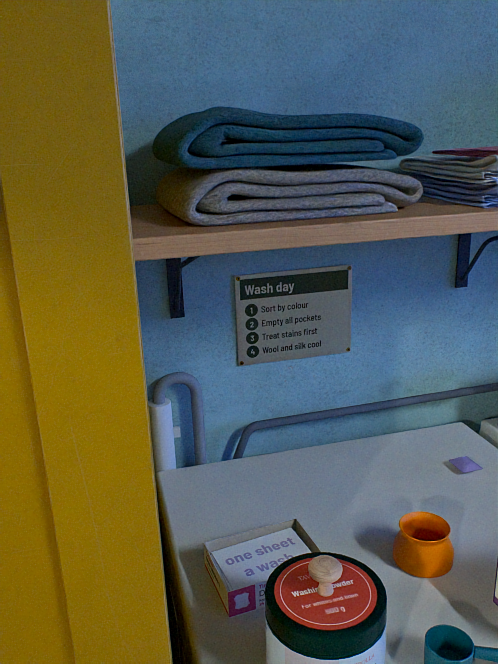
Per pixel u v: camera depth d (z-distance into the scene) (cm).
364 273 111.5
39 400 39.3
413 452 109.5
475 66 105.5
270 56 96.4
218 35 93.6
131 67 91.8
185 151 70.8
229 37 94.1
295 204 75.2
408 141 78.9
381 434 122.8
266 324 108.9
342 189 77.6
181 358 107.3
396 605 75.0
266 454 110.7
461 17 102.4
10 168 34.9
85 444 40.9
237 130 72.0
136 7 89.7
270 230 71.1
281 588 63.5
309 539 82.2
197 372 108.9
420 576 79.1
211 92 95.8
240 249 70.9
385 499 96.2
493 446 110.7
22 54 33.4
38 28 33.3
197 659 68.8
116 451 41.7
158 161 96.7
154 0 90.0
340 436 120.5
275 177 73.8
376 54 100.6
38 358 38.5
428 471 103.4
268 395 113.8
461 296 118.2
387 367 118.6
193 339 106.9
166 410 104.6
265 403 114.1
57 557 43.8
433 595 76.4
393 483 100.4
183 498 98.3
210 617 74.2
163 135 80.7
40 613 44.7
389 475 102.7
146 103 93.8
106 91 35.0
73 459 41.0
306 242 72.7
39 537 42.9
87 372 39.5
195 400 106.2
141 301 102.6
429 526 84.4
